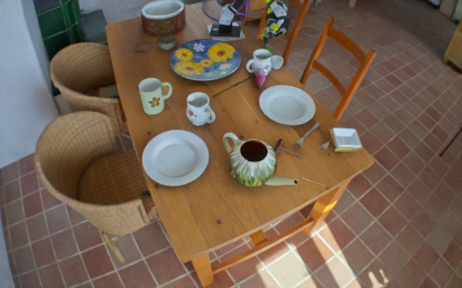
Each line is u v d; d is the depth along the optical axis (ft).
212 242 2.719
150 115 3.868
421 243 5.240
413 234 5.418
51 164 3.247
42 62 5.147
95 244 4.560
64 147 3.697
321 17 12.435
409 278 4.632
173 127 3.766
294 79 4.766
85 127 4.055
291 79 4.758
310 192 3.279
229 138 3.743
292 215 5.690
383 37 11.942
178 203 2.992
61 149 3.620
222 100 4.234
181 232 2.750
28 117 5.176
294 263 4.921
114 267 4.324
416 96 9.093
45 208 4.788
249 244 5.142
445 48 12.497
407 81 9.682
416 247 5.172
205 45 5.049
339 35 5.272
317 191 3.296
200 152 3.444
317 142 3.845
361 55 4.856
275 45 10.222
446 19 16.092
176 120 3.860
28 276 3.505
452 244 5.152
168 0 5.650
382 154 7.085
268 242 4.564
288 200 3.180
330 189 3.364
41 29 5.539
